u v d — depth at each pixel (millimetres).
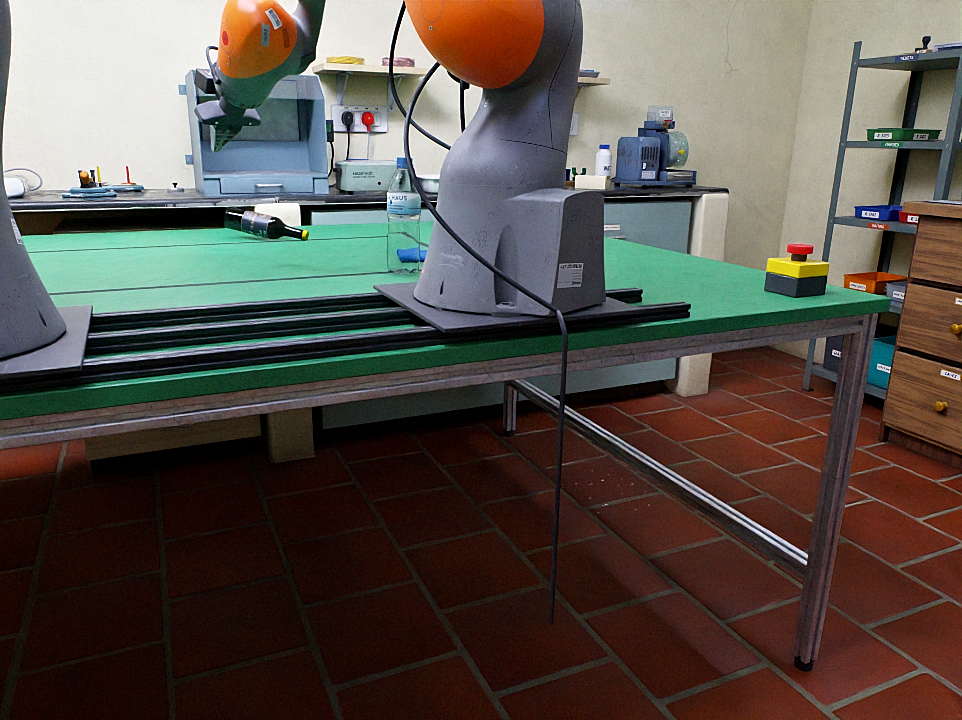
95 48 2146
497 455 2327
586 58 2798
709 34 2995
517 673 1377
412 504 2008
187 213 2368
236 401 799
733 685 1355
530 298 913
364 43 2451
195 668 1380
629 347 999
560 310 913
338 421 2331
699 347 1053
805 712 1293
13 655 1410
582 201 900
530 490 2097
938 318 2229
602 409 2737
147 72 2217
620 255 1587
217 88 1334
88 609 1546
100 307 1048
